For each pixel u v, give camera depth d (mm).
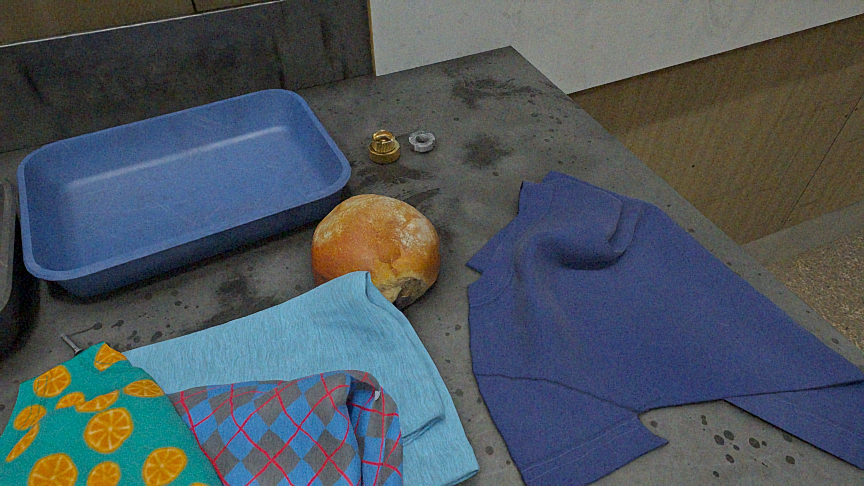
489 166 568
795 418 382
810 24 951
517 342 419
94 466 331
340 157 513
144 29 561
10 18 542
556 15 734
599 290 453
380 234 422
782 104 1140
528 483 353
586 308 441
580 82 826
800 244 1625
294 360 406
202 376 396
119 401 349
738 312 435
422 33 674
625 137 1012
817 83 1141
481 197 536
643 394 393
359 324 399
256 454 341
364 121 622
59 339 430
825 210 1541
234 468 343
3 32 547
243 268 477
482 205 529
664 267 469
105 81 577
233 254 488
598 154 580
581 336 423
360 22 643
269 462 340
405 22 656
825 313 1521
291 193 537
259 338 414
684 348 416
